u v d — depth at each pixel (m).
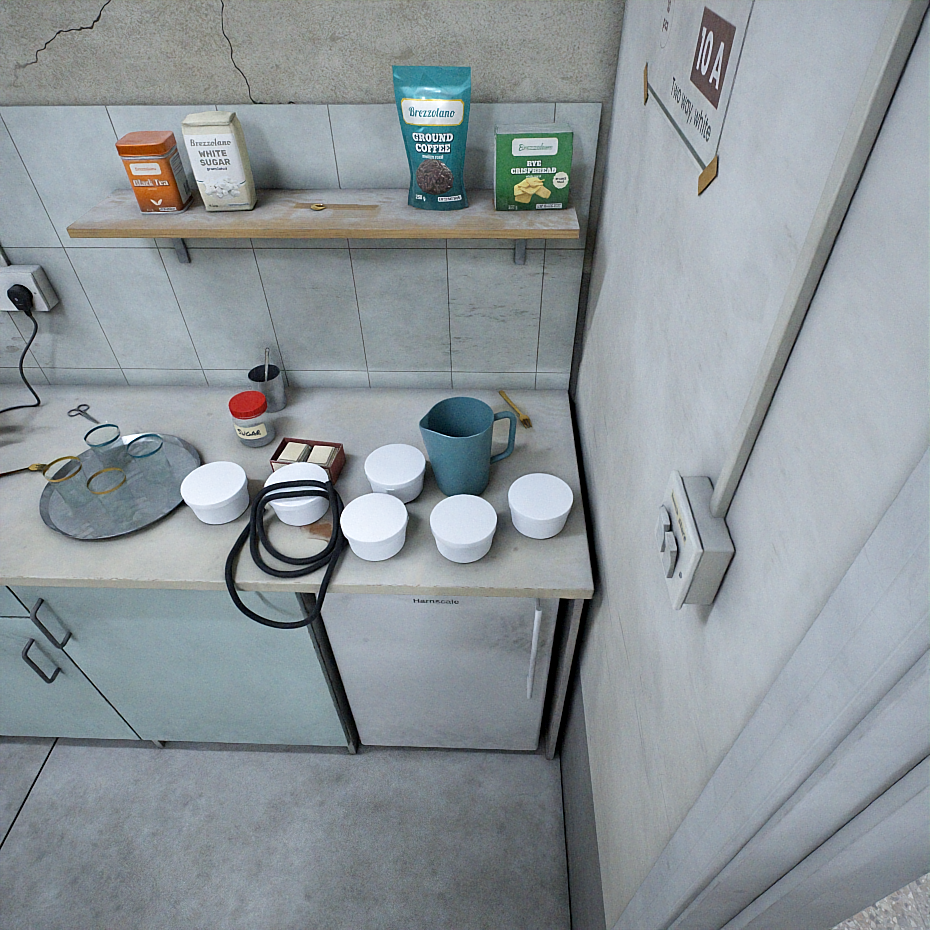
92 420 1.423
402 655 1.343
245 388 1.511
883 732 0.326
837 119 0.364
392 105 1.085
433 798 1.615
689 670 0.617
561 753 1.677
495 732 1.588
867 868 0.486
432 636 1.286
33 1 1.010
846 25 0.356
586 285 1.312
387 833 1.557
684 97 0.658
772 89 0.451
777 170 0.441
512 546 1.136
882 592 0.293
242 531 1.158
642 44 0.861
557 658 1.449
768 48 0.459
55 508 1.219
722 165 0.549
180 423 1.414
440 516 1.100
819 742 0.354
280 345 1.431
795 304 0.391
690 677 0.614
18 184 1.202
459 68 0.960
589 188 1.168
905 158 0.303
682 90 0.666
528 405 1.446
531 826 1.564
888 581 0.288
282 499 1.136
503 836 1.548
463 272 1.292
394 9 0.999
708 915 0.606
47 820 1.589
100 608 1.215
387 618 1.247
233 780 1.655
